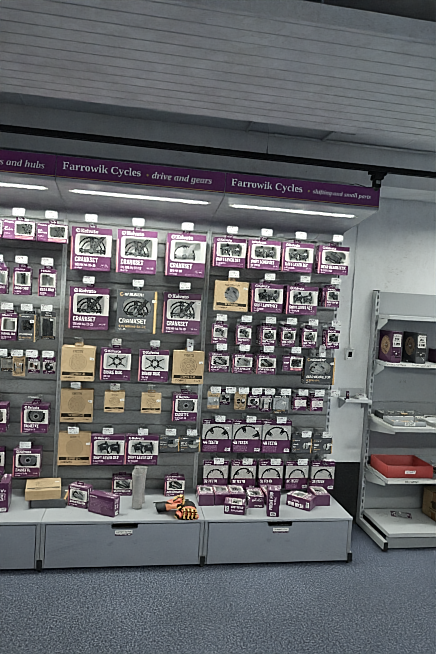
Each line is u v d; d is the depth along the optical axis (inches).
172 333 146.25
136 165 120.73
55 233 135.39
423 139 106.40
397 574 132.68
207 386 148.85
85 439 139.79
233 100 91.74
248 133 135.23
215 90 87.83
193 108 96.76
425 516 157.50
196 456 151.93
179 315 142.14
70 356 134.85
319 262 144.51
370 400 154.01
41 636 100.83
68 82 88.17
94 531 124.81
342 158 139.82
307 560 134.35
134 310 137.24
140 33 70.21
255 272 149.09
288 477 149.02
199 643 101.55
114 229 141.87
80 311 138.73
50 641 99.55
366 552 143.65
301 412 154.01
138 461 140.51
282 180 126.64
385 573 132.82
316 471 149.88
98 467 145.16
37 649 97.12
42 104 124.76
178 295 141.56
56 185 121.17
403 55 71.92
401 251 159.01
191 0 62.49
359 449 160.78
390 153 141.97
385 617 113.82
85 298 138.73
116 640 100.97
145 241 136.09
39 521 122.62
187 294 141.95
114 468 145.92
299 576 128.83
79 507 131.68
